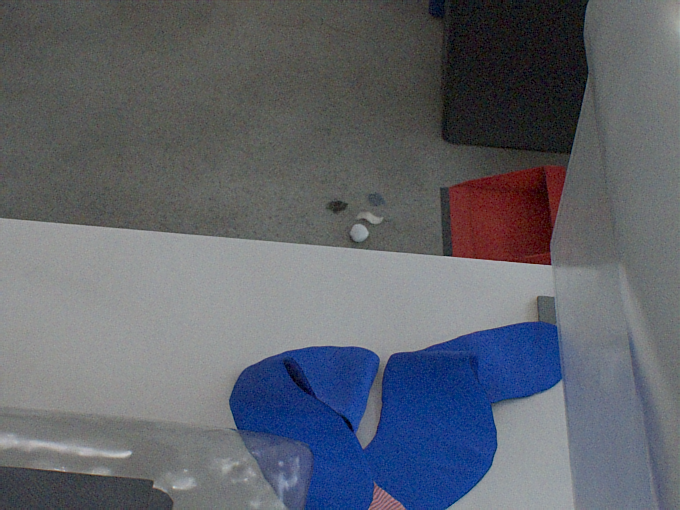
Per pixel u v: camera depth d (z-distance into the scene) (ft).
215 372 2.478
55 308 2.581
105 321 2.563
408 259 2.758
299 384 2.381
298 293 2.657
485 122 7.756
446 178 7.648
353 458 2.319
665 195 1.483
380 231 7.247
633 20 1.763
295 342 2.551
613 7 1.844
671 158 1.508
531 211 7.448
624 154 1.633
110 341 2.522
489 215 7.397
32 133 7.730
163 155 7.647
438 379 2.419
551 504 2.289
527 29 7.255
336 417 2.334
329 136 7.891
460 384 2.412
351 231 7.137
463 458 2.345
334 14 8.964
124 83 8.181
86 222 7.150
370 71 8.456
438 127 8.032
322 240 7.159
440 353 2.422
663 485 1.284
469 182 7.544
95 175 7.466
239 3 8.996
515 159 7.831
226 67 8.388
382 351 2.547
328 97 8.203
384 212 7.375
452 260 2.764
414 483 2.294
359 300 2.653
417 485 2.291
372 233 7.230
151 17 8.789
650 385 1.376
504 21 7.226
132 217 7.206
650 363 1.388
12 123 7.792
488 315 2.643
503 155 7.854
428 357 2.426
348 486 2.269
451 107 7.695
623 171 1.622
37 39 8.499
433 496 2.276
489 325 2.621
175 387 2.442
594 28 1.912
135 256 2.712
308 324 2.591
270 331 2.570
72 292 2.619
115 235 2.758
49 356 2.482
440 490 2.287
